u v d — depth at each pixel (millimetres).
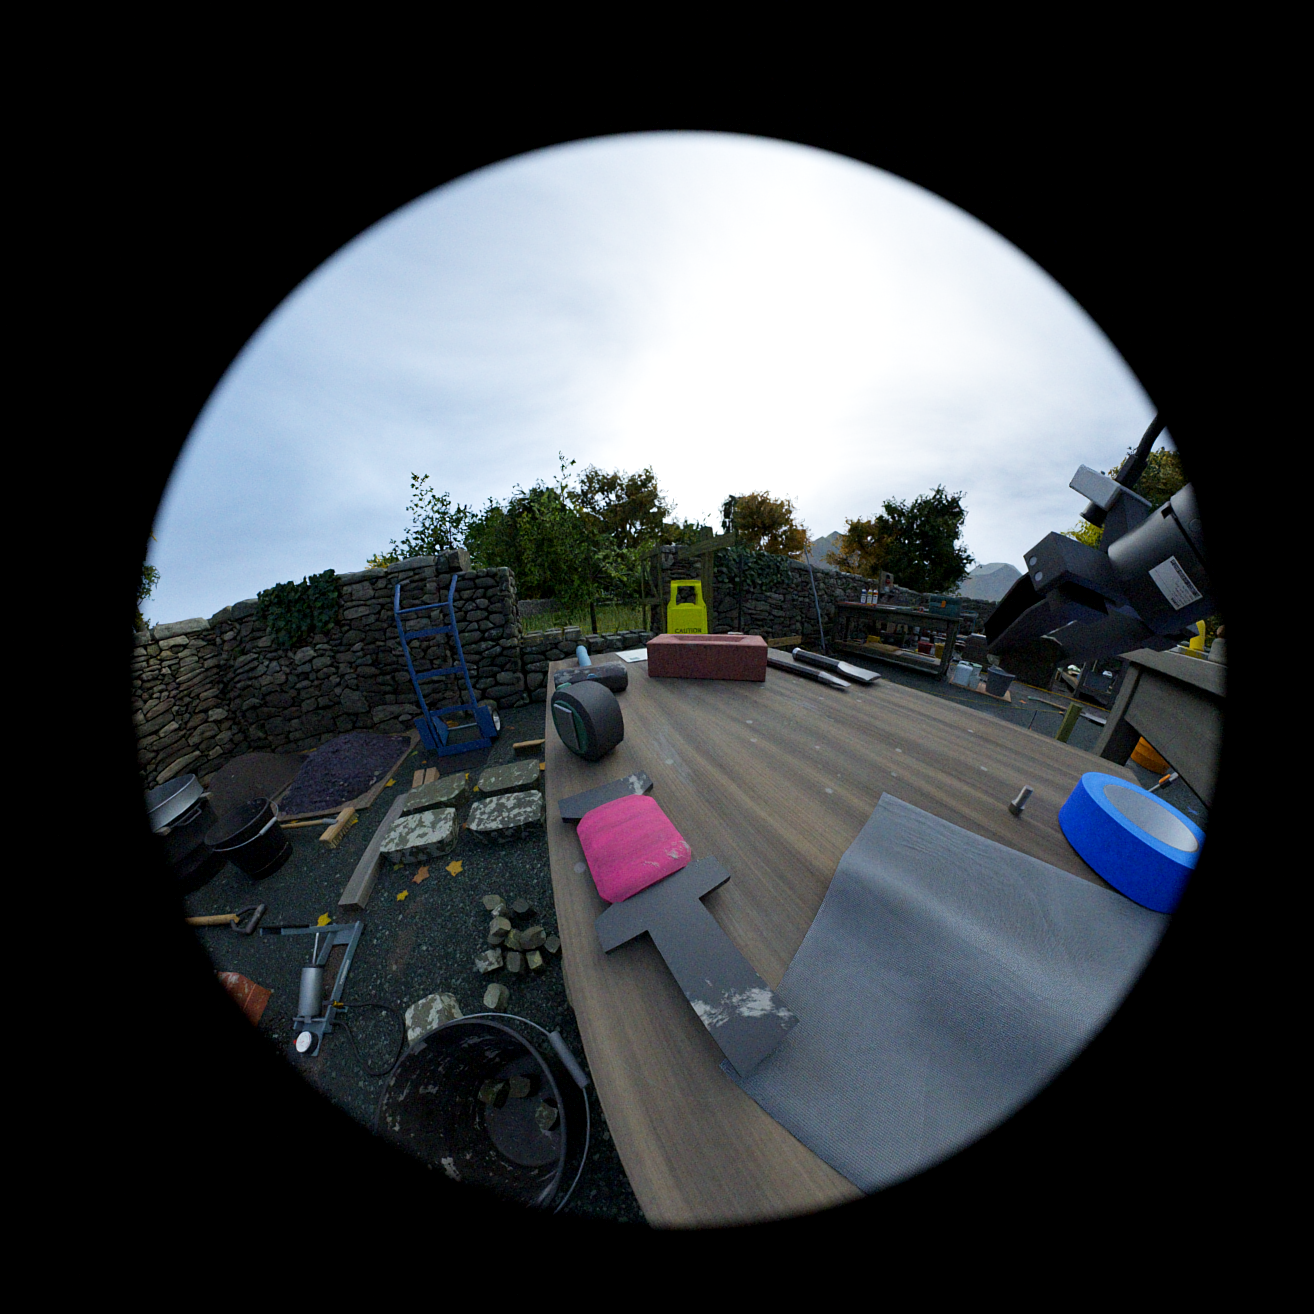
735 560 2688
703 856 132
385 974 252
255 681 710
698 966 69
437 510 2412
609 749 223
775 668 491
